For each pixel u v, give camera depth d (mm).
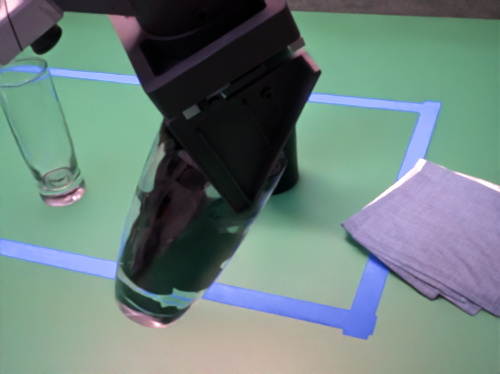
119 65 970
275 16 272
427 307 541
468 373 487
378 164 702
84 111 873
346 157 719
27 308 596
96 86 926
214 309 568
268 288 579
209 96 297
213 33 290
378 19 986
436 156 701
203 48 278
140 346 545
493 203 604
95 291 603
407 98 800
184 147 311
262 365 515
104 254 642
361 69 871
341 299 559
